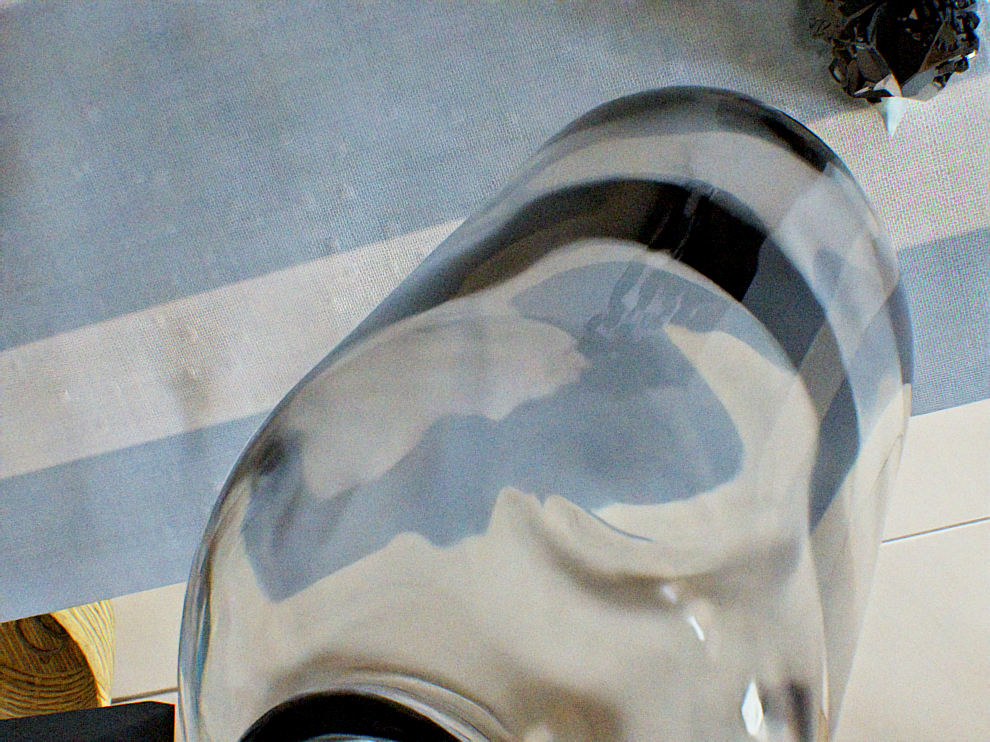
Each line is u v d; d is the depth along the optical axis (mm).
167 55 210
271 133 214
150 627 1540
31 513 248
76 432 240
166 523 246
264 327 227
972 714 1458
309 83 210
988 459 1333
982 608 1403
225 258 223
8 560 254
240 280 224
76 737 91
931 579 1396
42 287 229
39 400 238
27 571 254
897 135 202
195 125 214
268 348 229
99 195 221
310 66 208
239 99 212
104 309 230
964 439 1328
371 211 217
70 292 229
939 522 1367
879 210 207
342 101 210
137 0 207
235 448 237
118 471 242
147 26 209
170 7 207
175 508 244
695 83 203
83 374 235
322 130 212
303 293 224
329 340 227
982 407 1312
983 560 1380
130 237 224
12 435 242
